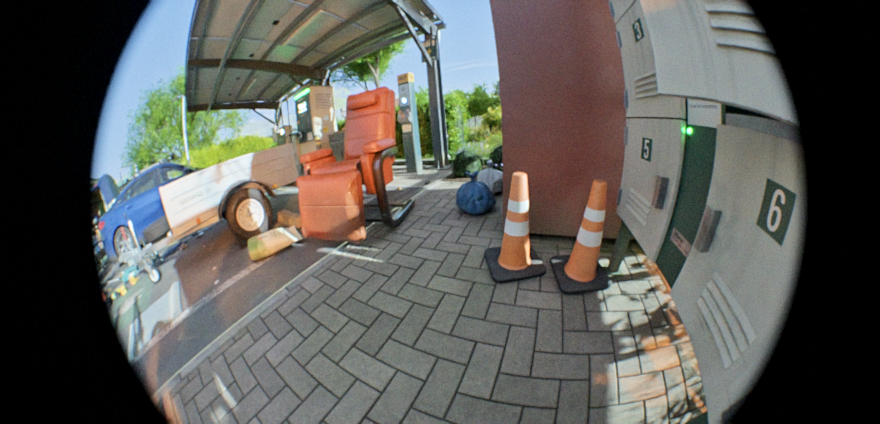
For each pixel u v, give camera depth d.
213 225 1.675
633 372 0.306
